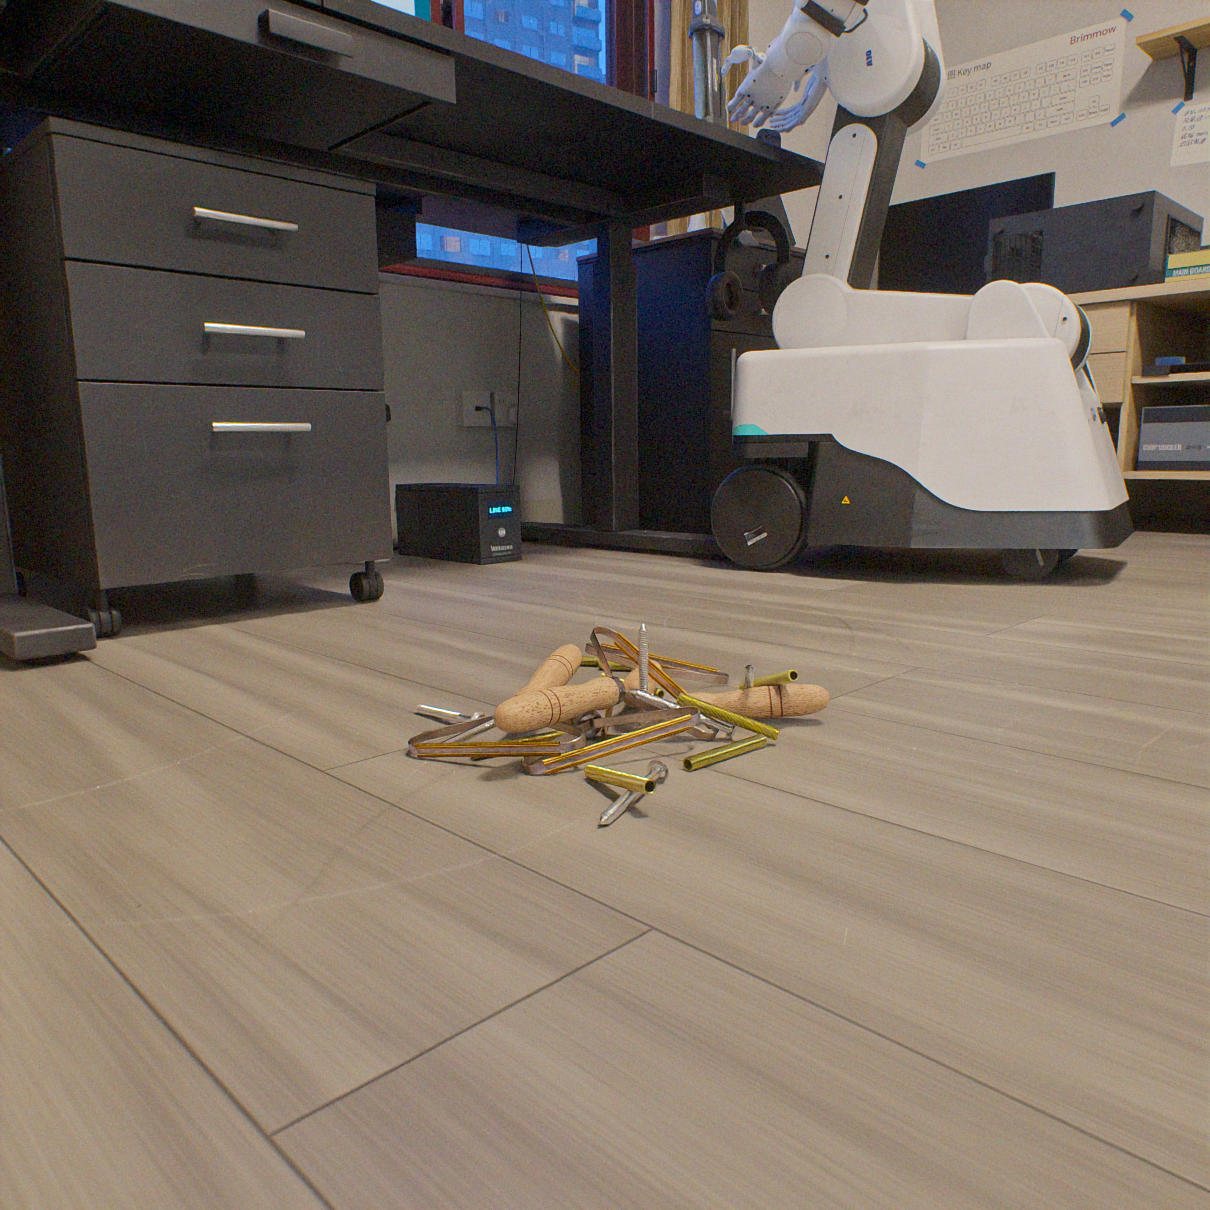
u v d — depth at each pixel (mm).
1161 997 381
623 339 1968
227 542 1195
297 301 1224
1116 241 2152
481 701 840
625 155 1619
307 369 1244
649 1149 302
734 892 475
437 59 1177
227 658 1029
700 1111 319
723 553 1808
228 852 531
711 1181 289
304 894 480
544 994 389
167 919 456
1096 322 2199
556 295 2639
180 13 964
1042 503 1425
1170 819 558
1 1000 390
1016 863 503
